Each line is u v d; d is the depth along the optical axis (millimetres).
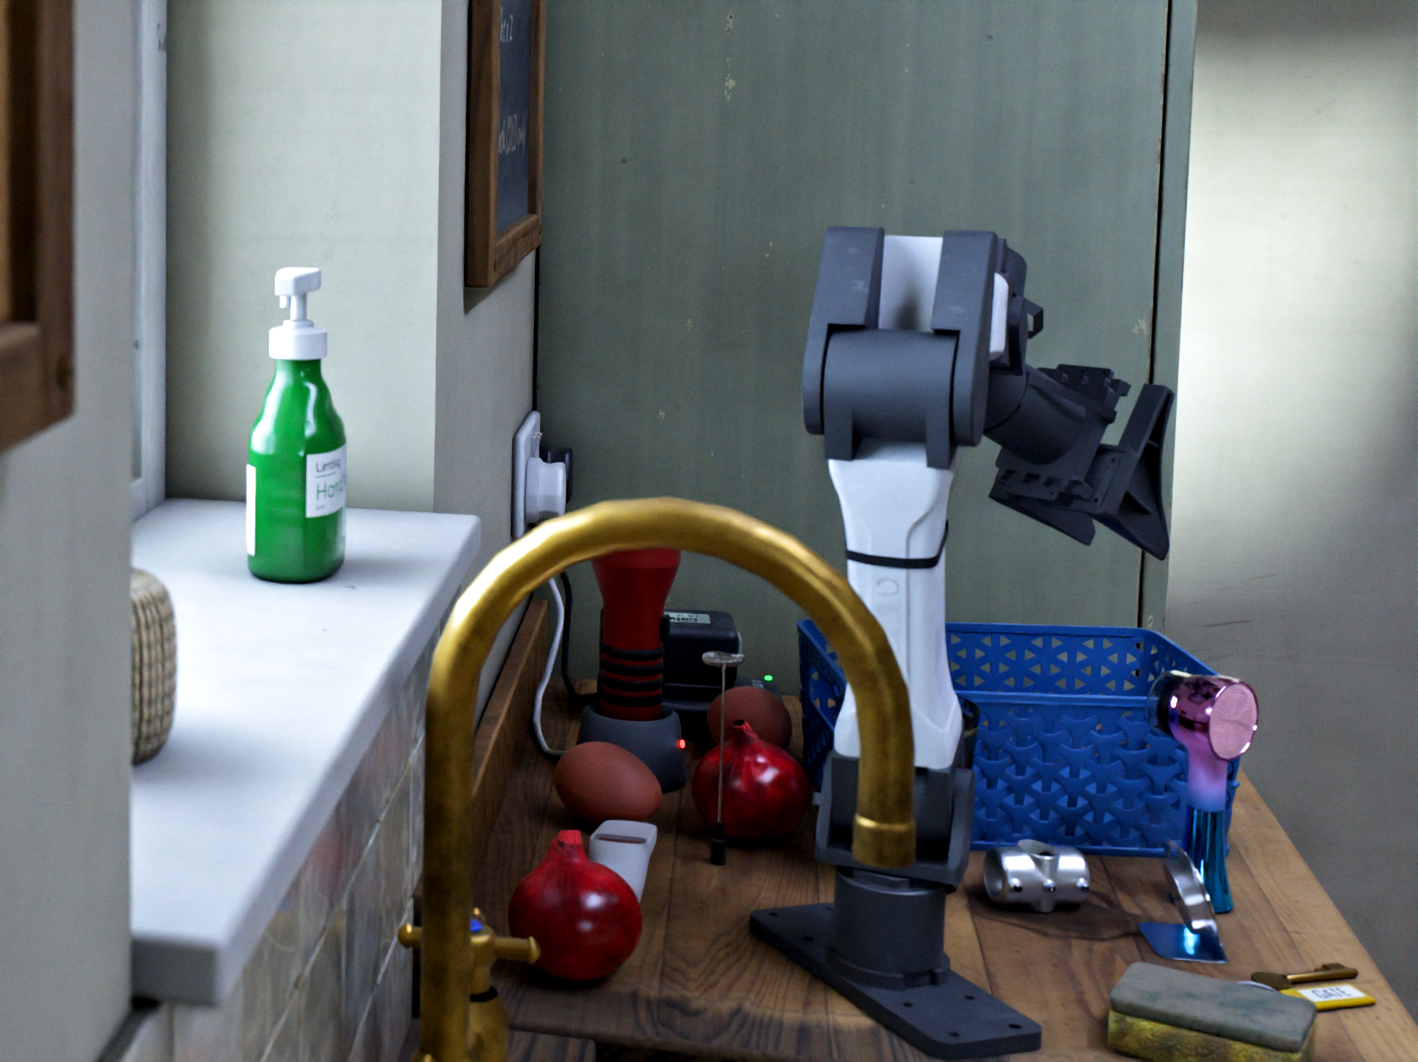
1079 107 1831
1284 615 2754
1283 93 2697
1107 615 1863
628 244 1950
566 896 1314
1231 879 1500
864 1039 1257
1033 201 1848
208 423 1411
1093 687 1720
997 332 1403
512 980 1338
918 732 1288
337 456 1190
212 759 887
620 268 1954
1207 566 2775
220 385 1407
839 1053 1239
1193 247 2744
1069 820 1545
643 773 1583
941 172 1867
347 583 1184
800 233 1906
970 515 1887
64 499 626
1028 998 1311
